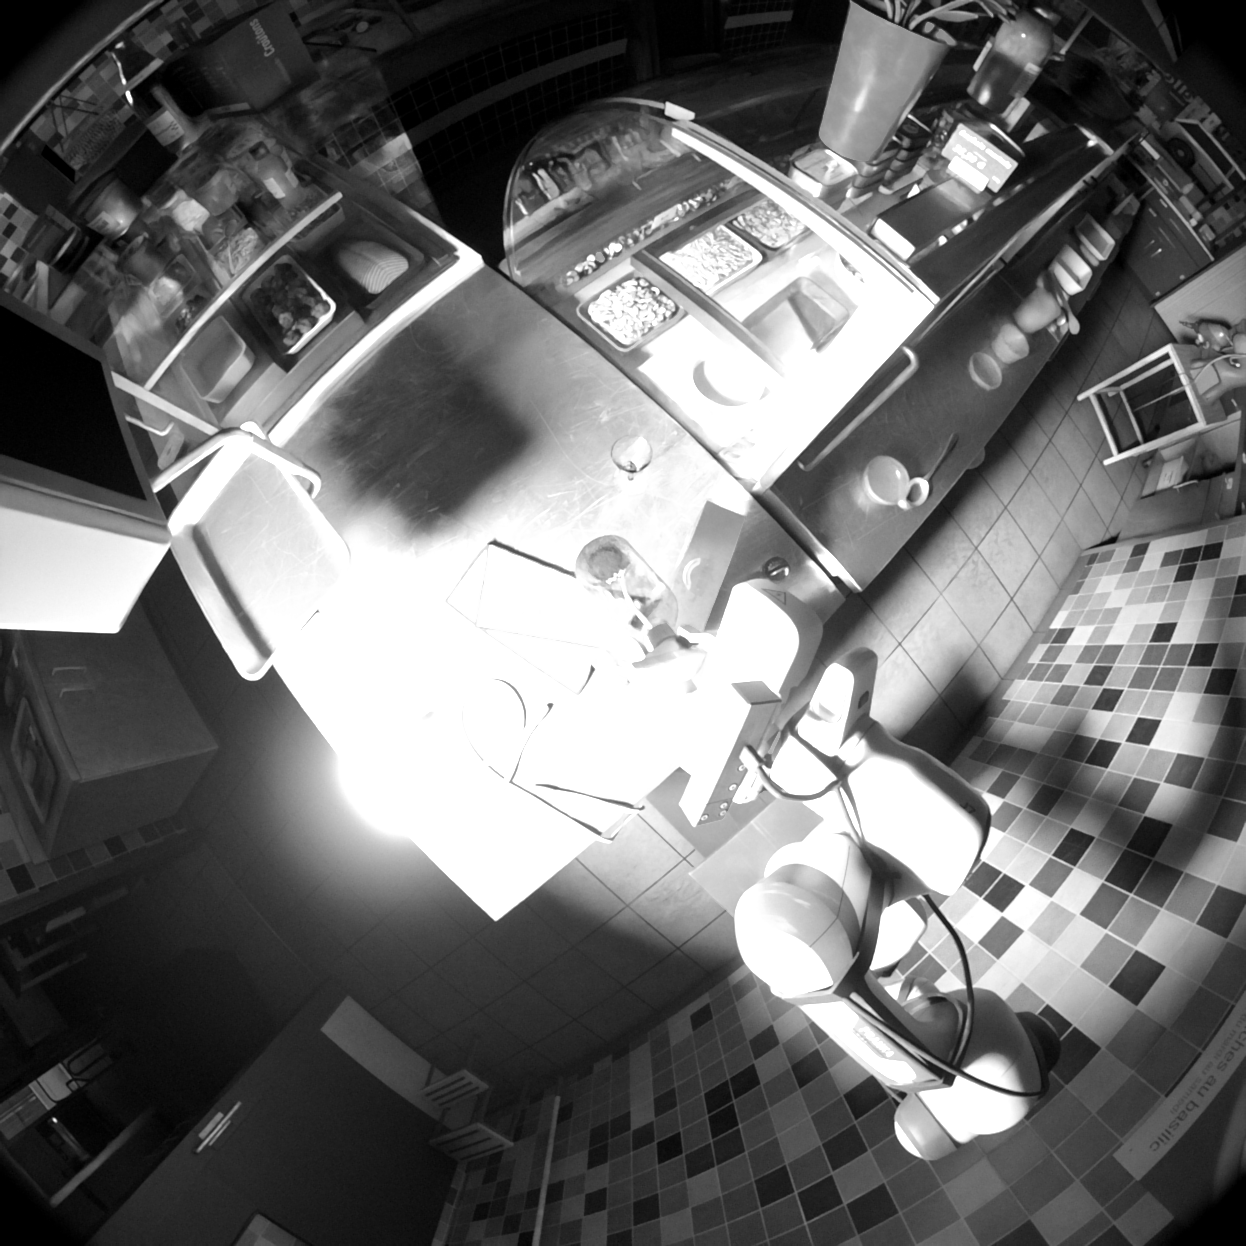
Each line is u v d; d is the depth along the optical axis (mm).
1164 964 431
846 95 235
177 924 1734
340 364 894
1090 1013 511
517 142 1836
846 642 1787
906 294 322
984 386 863
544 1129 1353
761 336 937
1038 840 1041
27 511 162
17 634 893
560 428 904
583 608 886
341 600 893
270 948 1736
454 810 878
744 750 323
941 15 109
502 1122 1519
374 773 880
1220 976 276
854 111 247
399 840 1761
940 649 1785
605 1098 1378
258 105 302
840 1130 730
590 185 1870
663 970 1739
